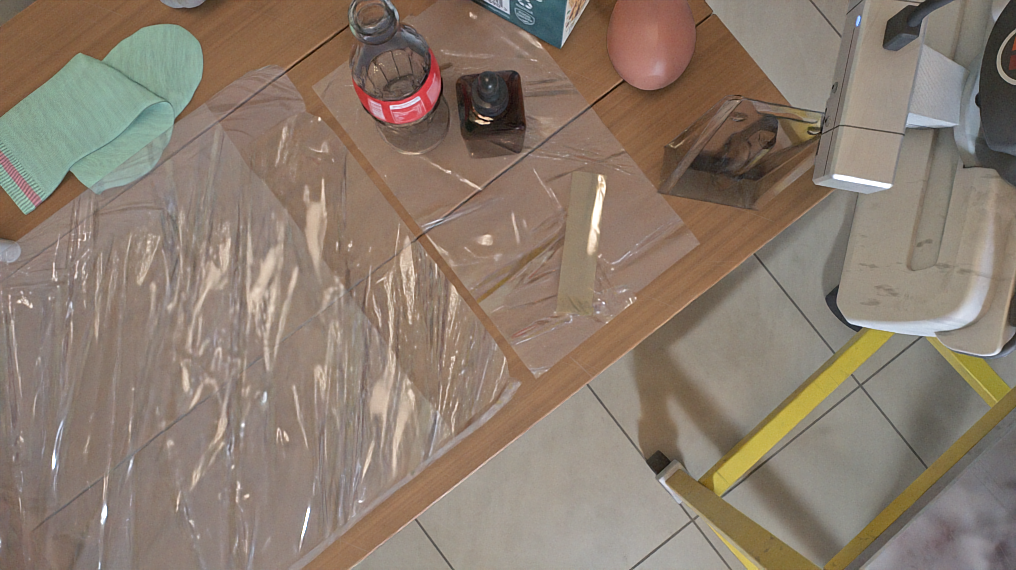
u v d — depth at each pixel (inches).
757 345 42.67
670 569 41.64
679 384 42.49
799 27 44.25
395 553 41.73
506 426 20.92
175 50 21.75
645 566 41.65
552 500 41.96
